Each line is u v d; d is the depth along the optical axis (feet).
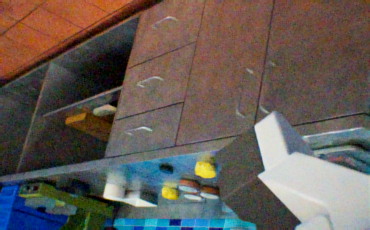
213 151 5.850
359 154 5.007
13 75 13.519
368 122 4.453
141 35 8.281
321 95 4.911
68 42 11.044
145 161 6.853
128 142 7.372
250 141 0.326
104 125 10.227
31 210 10.759
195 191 7.422
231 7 6.611
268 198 0.305
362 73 4.627
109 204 10.273
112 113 9.399
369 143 4.699
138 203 9.249
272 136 0.313
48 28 10.611
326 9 5.274
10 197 10.801
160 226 9.334
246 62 5.971
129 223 10.132
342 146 4.854
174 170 6.995
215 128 5.970
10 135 13.788
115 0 9.108
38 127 10.760
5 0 9.851
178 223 8.974
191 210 8.764
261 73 5.698
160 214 9.390
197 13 7.201
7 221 10.449
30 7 9.926
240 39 6.218
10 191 10.936
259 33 5.979
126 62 10.443
